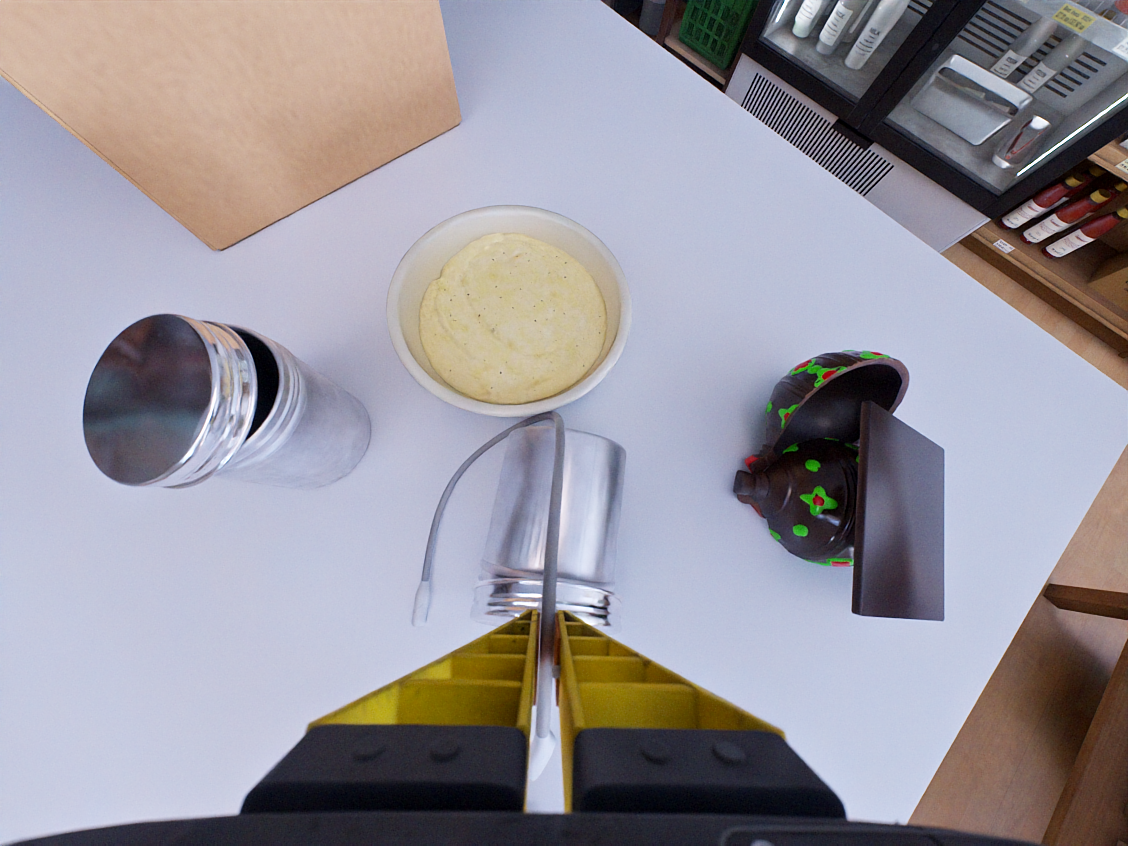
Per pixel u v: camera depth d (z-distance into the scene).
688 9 1.570
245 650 0.233
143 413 0.165
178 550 0.247
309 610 0.241
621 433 0.290
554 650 0.125
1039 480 0.299
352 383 0.290
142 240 0.318
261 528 0.254
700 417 0.299
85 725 0.217
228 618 0.237
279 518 0.257
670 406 0.300
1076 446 0.311
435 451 0.277
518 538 0.188
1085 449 0.310
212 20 0.224
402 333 0.237
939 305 0.347
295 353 0.295
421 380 0.224
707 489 0.281
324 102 0.290
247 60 0.246
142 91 0.226
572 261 0.281
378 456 0.274
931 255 0.365
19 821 0.203
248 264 0.317
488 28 0.431
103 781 0.210
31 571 0.239
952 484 0.294
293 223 0.332
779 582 0.264
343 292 0.314
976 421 0.312
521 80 0.407
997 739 1.005
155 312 0.298
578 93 0.406
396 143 0.350
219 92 0.248
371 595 0.246
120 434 0.166
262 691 0.227
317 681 0.230
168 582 0.241
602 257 0.264
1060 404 0.322
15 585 0.236
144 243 0.317
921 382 0.321
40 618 0.232
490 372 0.249
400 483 0.269
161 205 0.270
